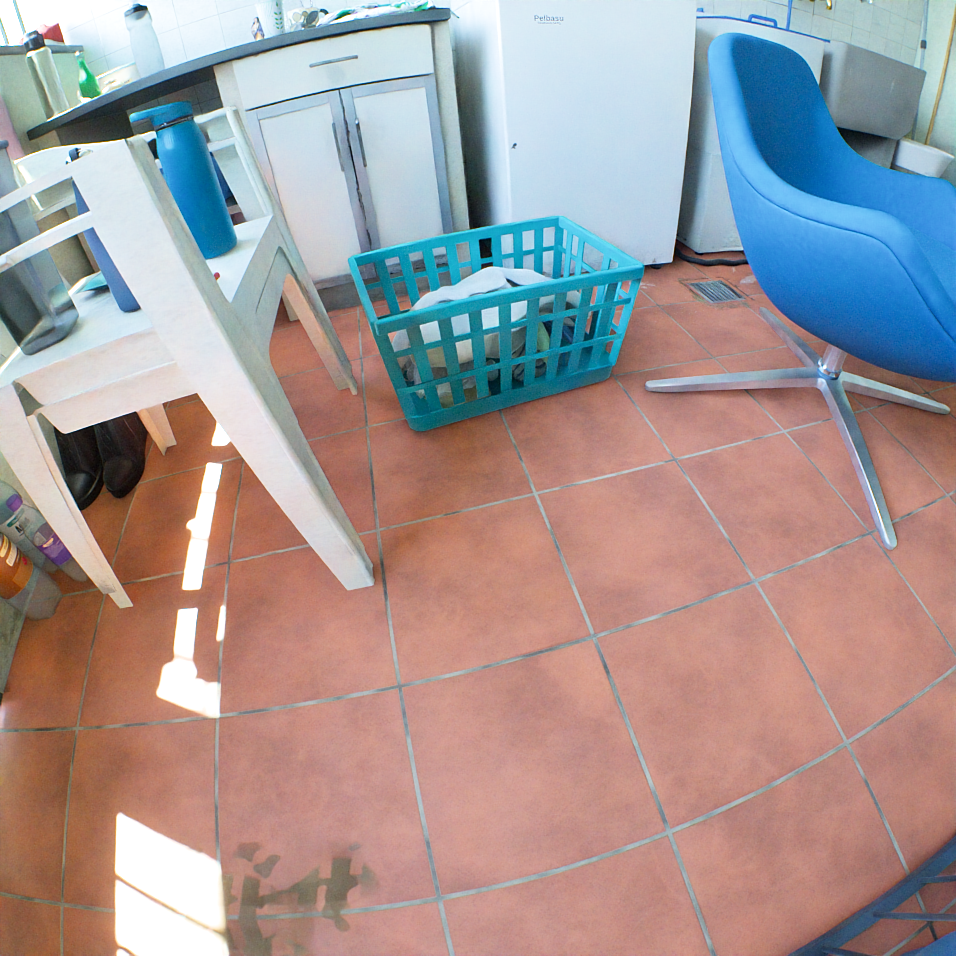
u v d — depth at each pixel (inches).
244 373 19.26
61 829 18.93
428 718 24.60
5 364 19.99
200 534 34.99
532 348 38.26
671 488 34.37
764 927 14.81
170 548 34.19
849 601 26.12
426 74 41.41
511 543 32.36
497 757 22.84
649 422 39.51
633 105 43.80
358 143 44.64
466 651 27.27
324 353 42.88
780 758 20.57
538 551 31.73
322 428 42.57
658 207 53.54
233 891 17.88
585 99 42.74
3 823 18.36
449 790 21.78
